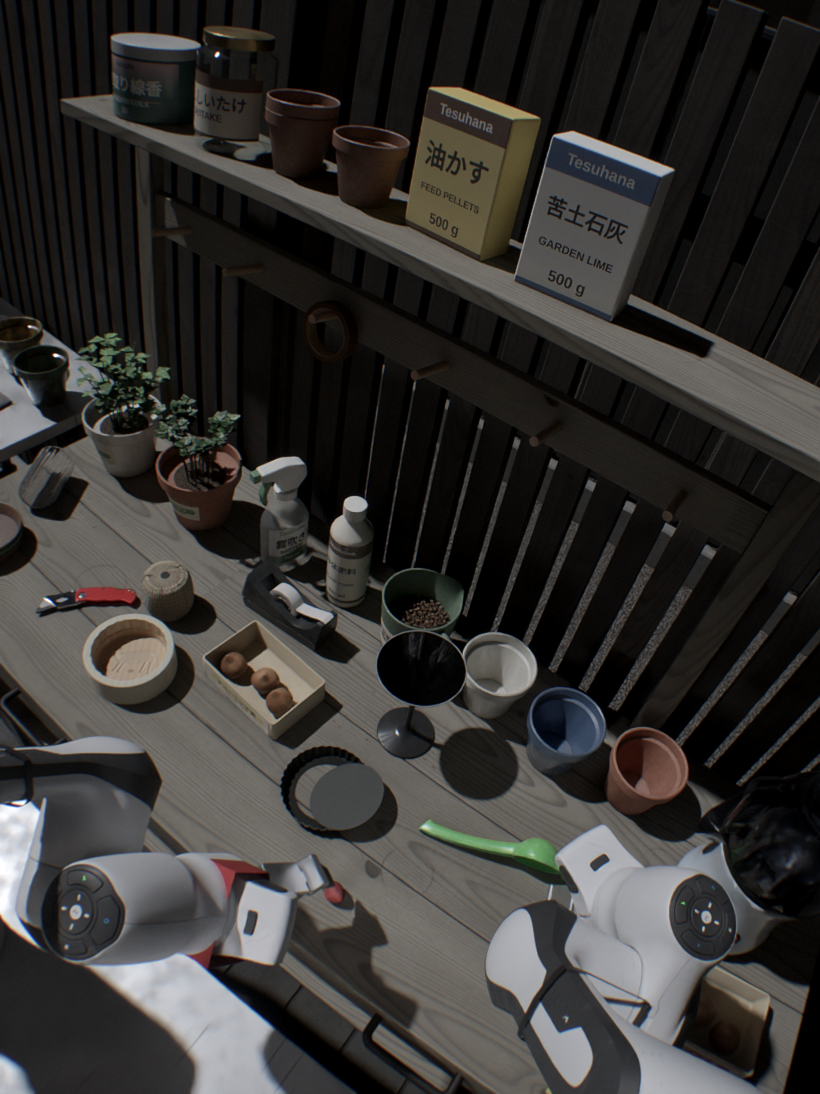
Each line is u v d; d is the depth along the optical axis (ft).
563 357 2.880
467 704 3.290
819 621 2.855
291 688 3.132
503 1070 2.158
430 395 3.342
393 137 2.478
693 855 2.800
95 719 2.737
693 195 2.309
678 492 2.637
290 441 4.069
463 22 2.393
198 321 4.052
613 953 1.717
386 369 3.413
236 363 3.992
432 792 2.939
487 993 2.353
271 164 2.622
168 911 1.551
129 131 2.630
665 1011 1.627
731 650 3.164
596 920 2.003
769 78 2.009
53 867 1.611
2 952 2.321
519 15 2.280
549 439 2.839
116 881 1.478
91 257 4.363
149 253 3.558
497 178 2.135
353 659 3.359
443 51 2.486
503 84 2.437
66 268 4.536
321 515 4.264
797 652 2.984
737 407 1.985
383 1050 2.319
